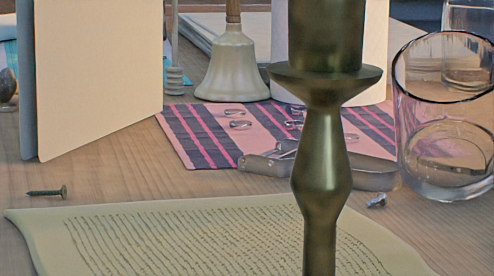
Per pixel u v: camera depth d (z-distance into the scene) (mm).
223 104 1270
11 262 783
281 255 796
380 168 1004
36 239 811
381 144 1115
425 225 881
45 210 873
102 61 1109
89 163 1030
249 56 1295
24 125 1029
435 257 812
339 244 818
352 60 467
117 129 1145
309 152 477
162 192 949
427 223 886
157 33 1207
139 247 805
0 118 1189
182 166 1027
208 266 772
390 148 1101
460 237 855
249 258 787
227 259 784
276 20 1283
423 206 928
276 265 777
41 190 928
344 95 466
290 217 877
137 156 1057
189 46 1642
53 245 800
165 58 1526
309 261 488
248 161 1004
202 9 2265
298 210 895
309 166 476
